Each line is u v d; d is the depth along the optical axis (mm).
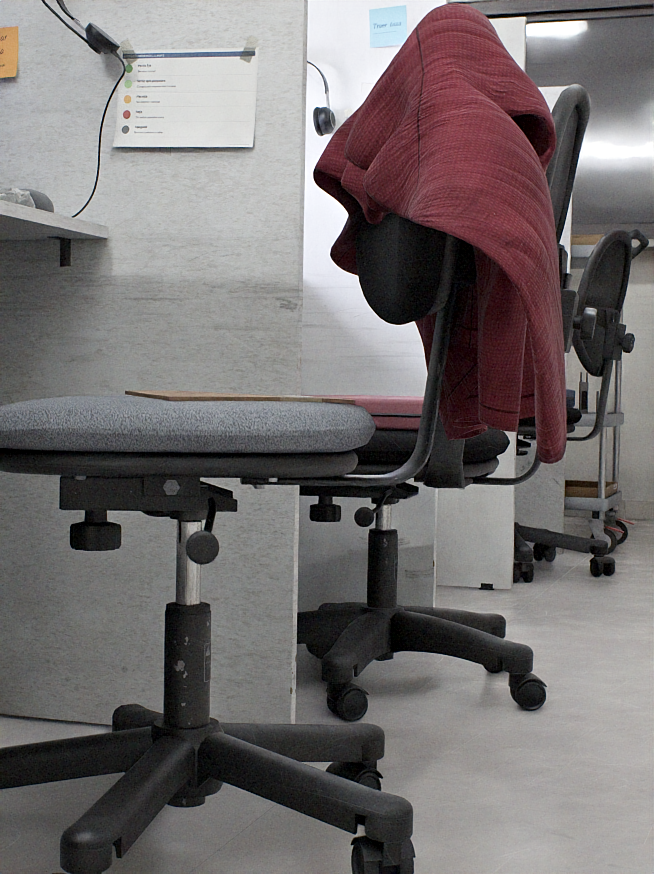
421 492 2825
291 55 1996
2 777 1555
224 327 2041
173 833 1631
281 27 1999
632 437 5725
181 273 2059
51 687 2148
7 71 2129
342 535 2879
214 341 2047
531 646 2857
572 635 2994
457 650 2333
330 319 2872
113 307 2095
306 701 2323
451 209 1295
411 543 2835
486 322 1460
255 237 2022
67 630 2136
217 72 2031
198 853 1563
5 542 2164
